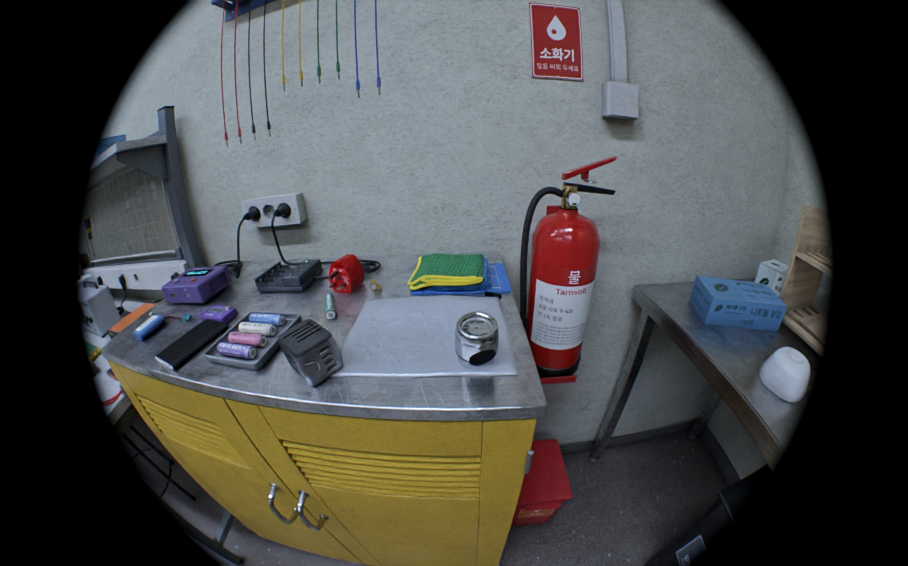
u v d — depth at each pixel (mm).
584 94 565
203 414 329
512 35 521
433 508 389
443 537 453
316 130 610
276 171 648
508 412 281
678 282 740
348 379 323
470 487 364
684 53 494
